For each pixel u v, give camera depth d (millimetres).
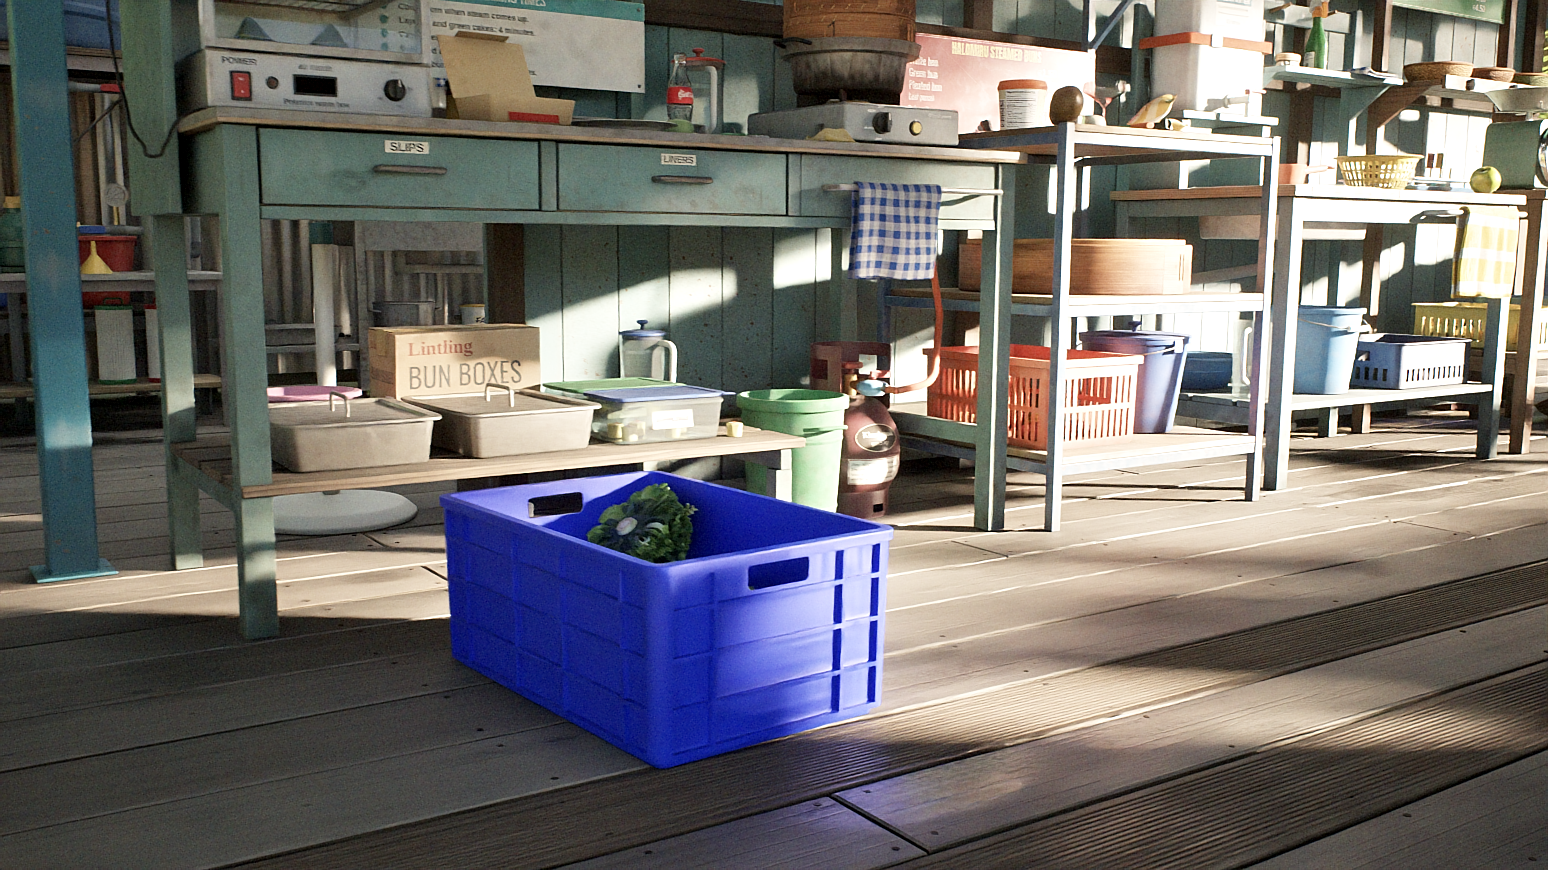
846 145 2613
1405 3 4471
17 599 2362
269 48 2178
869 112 2758
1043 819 1502
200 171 2212
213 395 5434
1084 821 1486
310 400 2496
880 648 1797
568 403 2536
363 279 5268
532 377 2774
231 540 2837
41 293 2431
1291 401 3485
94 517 2524
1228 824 1478
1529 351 4102
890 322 3651
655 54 3170
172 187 2216
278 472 2219
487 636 1910
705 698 1636
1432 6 4555
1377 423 4856
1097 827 1467
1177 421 4342
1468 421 4921
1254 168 3932
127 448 4056
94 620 2236
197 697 1860
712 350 3353
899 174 2729
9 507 3162
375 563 2641
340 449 2230
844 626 1750
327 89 2233
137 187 2436
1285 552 2794
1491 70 4441
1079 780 1596
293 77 2201
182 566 2573
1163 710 1840
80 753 1655
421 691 1893
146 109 2316
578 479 2126
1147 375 3298
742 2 3228
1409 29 4768
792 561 1939
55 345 2454
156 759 1641
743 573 1645
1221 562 2700
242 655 2053
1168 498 3390
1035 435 3143
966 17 3647
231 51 2148
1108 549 2809
